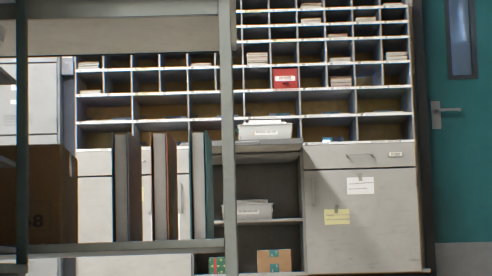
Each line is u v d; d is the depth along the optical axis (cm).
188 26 291.9
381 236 534.2
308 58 586.7
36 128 531.7
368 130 580.9
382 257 532.7
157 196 265.9
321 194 536.9
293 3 570.1
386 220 535.3
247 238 571.5
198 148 267.6
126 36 301.8
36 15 258.5
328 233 534.2
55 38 301.9
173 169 280.7
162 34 300.5
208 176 271.8
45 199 261.0
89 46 313.3
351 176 538.3
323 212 535.7
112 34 298.9
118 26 289.7
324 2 552.5
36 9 258.7
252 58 550.3
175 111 582.2
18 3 253.4
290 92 553.7
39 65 536.1
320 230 534.4
